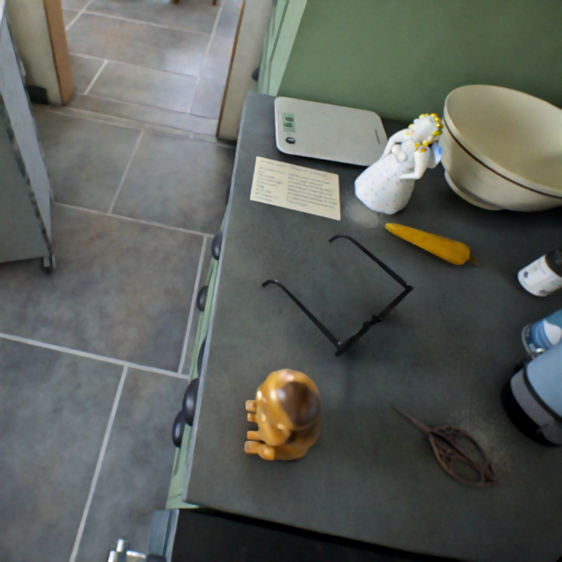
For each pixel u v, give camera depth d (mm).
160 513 631
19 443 1121
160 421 1199
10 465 1085
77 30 2695
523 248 611
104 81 2333
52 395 1213
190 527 365
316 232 586
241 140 706
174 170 1912
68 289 1450
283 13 1058
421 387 451
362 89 776
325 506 368
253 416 408
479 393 454
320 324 442
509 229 634
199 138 2089
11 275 1460
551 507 383
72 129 2026
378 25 679
